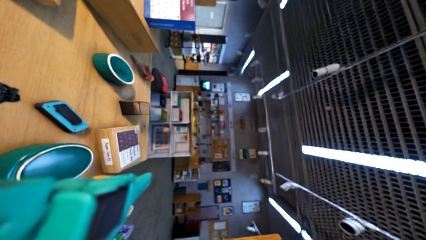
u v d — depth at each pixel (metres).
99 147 0.319
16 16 0.183
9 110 0.174
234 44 5.231
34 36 0.202
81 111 0.277
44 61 0.214
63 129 0.237
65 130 0.239
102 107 0.335
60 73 0.238
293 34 2.631
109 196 0.063
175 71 3.982
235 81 4.548
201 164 3.466
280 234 3.243
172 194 3.283
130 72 0.408
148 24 0.391
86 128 0.288
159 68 2.502
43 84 0.212
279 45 3.077
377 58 1.361
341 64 1.716
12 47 0.178
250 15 3.946
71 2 0.261
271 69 3.480
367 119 1.885
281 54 3.037
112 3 0.304
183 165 3.259
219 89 4.406
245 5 3.632
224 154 4.035
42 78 0.211
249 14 3.911
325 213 2.006
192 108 1.823
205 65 6.328
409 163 1.176
